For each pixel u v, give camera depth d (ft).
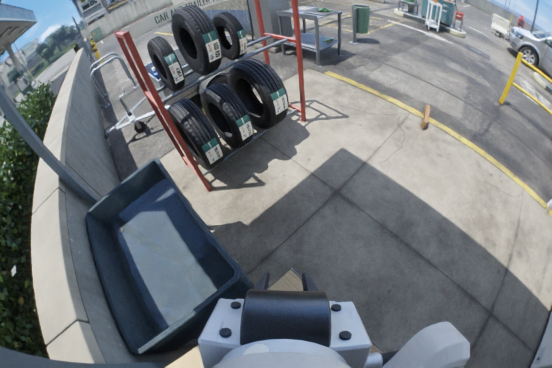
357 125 7.212
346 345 0.268
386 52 10.730
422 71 9.221
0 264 1.851
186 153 5.090
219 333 0.297
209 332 0.299
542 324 1.945
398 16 16.337
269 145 7.152
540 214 3.838
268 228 5.432
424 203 5.145
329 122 7.463
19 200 3.156
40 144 2.342
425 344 0.180
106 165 6.630
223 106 5.307
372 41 11.899
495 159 5.495
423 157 6.035
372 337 3.548
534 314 2.301
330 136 7.046
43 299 1.547
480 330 2.856
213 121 6.724
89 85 11.954
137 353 1.767
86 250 2.595
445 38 12.647
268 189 6.132
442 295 3.689
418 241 4.590
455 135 6.399
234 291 2.493
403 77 8.921
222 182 6.498
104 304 2.129
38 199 2.646
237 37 4.404
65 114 4.728
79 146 4.851
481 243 4.101
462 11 23.307
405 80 8.748
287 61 10.852
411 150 6.263
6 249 2.122
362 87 8.596
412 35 12.687
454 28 13.474
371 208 5.341
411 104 7.640
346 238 4.985
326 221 5.327
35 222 2.325
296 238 5.176
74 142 4.591
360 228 5.075
